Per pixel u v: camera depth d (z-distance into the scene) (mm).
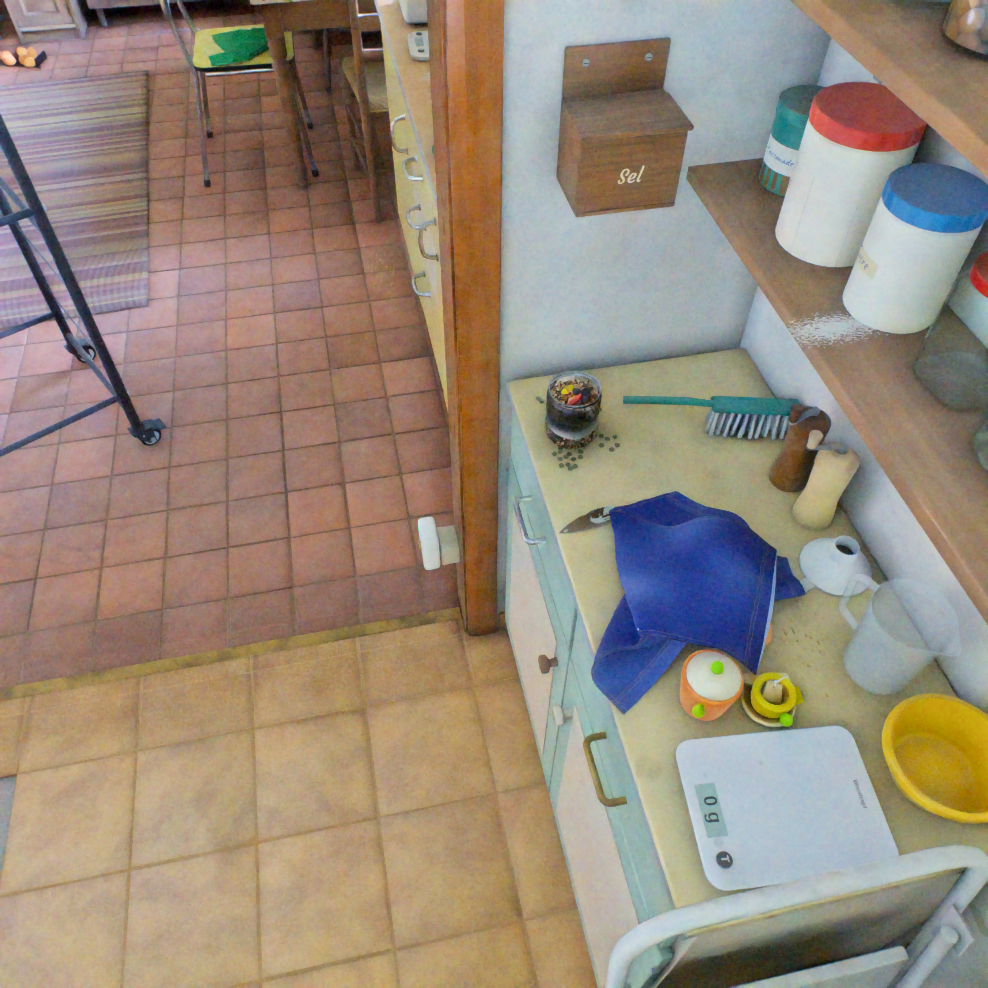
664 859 942
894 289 905
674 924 824
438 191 1278
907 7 810
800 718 1051
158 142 3679
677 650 1080
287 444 2520
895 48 750
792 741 1013
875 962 1002
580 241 1285
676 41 1081
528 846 1775
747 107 1173
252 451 2501
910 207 842
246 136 3714
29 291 2985
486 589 1947
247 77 4085
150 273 3066
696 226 1309
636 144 1064
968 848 877
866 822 951
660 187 1119
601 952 1424
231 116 3832
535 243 1271
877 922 1132
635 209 1137
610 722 1103
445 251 1308
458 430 1547
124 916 1688
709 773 987
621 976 872
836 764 994
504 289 1324
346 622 2125
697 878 930
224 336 2839
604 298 1380
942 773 1003
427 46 2265
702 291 1412
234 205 3357
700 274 1384
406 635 2101
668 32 1070
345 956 1642
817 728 1023
